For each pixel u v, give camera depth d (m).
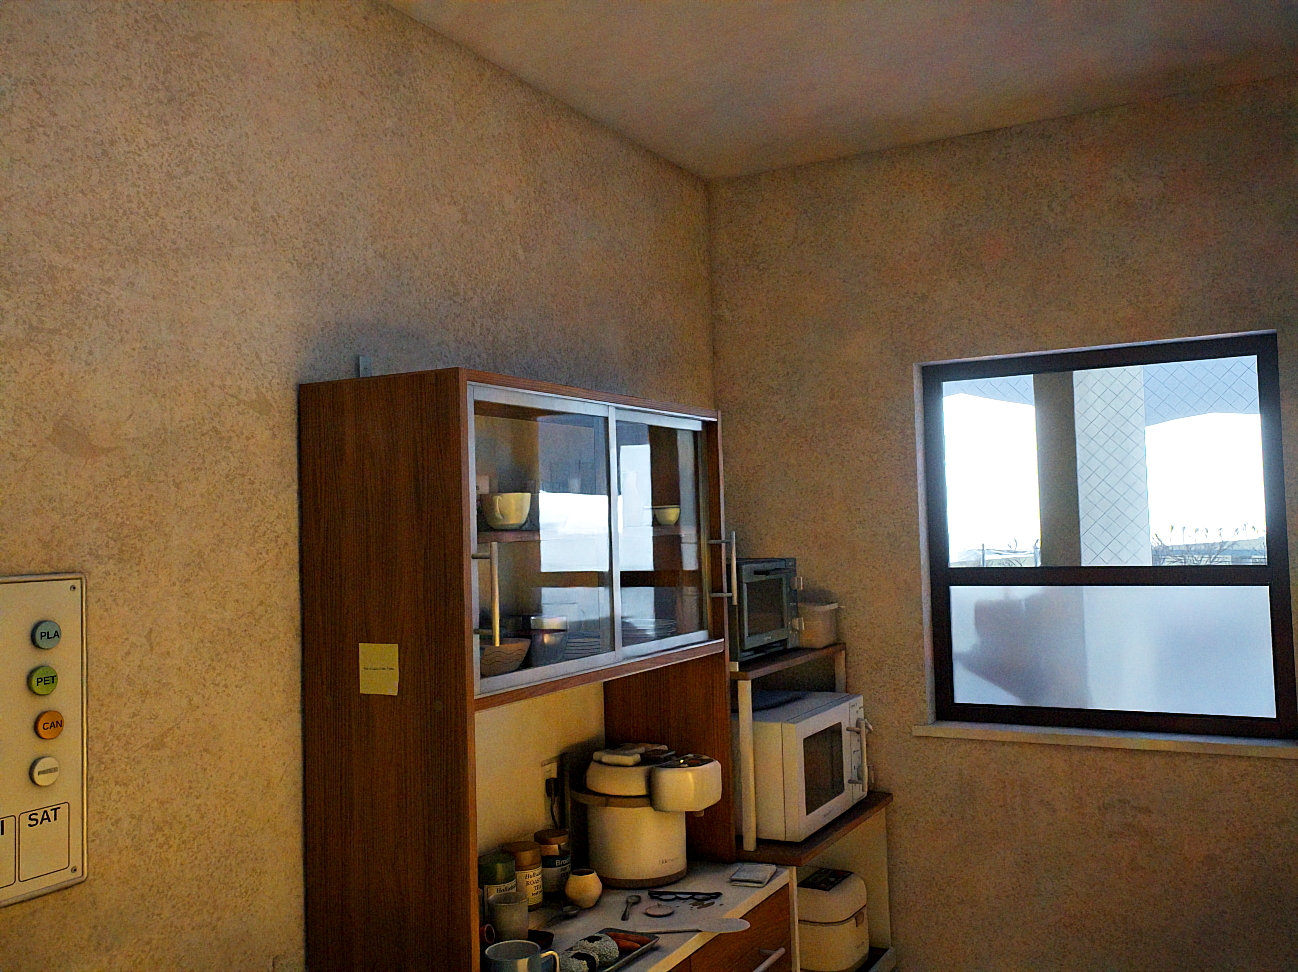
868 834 2.999
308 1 1.960
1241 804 2.642
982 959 2.897
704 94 2.625
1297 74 2.624
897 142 3.002
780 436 3.173
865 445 3.062
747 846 2.500
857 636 3.061
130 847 1.594
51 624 1.486
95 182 1.594
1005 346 2.902
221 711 1.734
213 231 1.763
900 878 2.995
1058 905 2.817
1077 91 2.686
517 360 2.438
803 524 3.137
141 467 1.634
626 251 2.865
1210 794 2.671
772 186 3.201
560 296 2.594
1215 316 2.687
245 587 1.784
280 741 1.831
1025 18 2.284
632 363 2.865
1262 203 2.649
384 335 2.083
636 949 1.959
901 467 3.016
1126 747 2.735
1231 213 2.677
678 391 3.074
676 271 3.096
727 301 3.256
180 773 1.668
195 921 1.680
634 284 2.893
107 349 1.597
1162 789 2.717
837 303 3.107
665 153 3.030
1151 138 2.759
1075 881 2.800
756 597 2.863
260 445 1.822
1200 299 2.702
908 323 3.017
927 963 2.959
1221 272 2.684
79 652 1.529
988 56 2.464
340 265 1.995
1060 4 2.228
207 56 1.770
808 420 3.137
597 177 2.760
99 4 1.614
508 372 2.408
